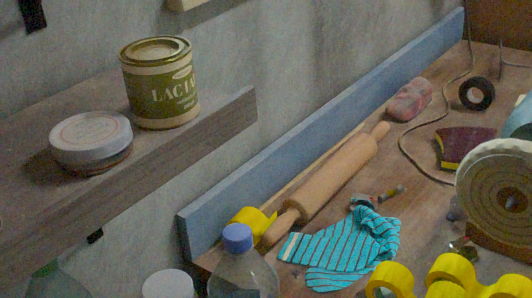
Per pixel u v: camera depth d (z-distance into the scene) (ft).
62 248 1.629
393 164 3.847
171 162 1.875
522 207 2.450
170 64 1.918
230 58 3.098
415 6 4.659
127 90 2.010
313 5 3.557
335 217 3.440
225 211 3.314
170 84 1.949
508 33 5.271
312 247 3.213
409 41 4.752
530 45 5.201
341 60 3.997
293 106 3.693
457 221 3.334
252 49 3.220
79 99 2.270
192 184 3.141
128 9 2.498
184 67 1.962
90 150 1.766
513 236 2.547
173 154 1.872
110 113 1.944
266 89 3.422
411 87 4.430
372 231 3.295
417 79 4.582
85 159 1.778
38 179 1.825
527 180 2.384
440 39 5.050
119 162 1.842
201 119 1.935
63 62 2.324
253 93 2.108
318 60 3.771
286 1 3.338
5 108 2.186
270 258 3.190
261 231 3.173
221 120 2.011
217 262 3.194
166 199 3.014
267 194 3.603
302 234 3.305
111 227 2.770
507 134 2.806
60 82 2.338
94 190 1.660
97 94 2.295
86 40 2.378
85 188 1.650
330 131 3.997
